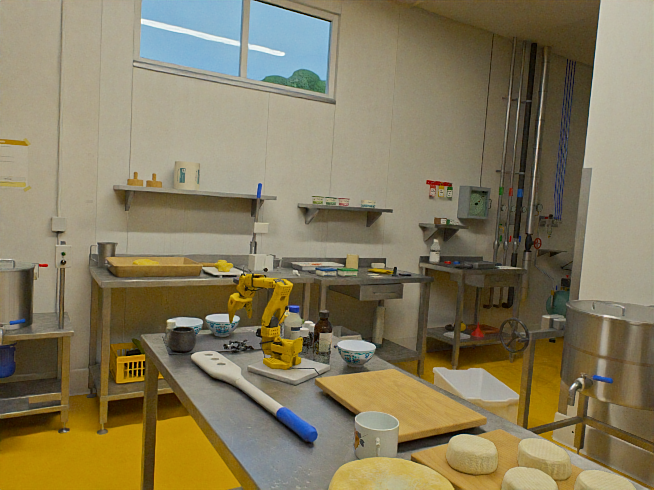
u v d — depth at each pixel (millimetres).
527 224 5438
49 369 3306
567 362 2452
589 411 2999
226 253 3845
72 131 3237
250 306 1611
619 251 2863
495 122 5178
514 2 4292
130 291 3515
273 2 3879
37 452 2615
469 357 4884
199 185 3688
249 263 3558
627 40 2844
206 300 3801
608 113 2929
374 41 4334
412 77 4580
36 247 3199
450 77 4810
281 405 1152
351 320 4502
